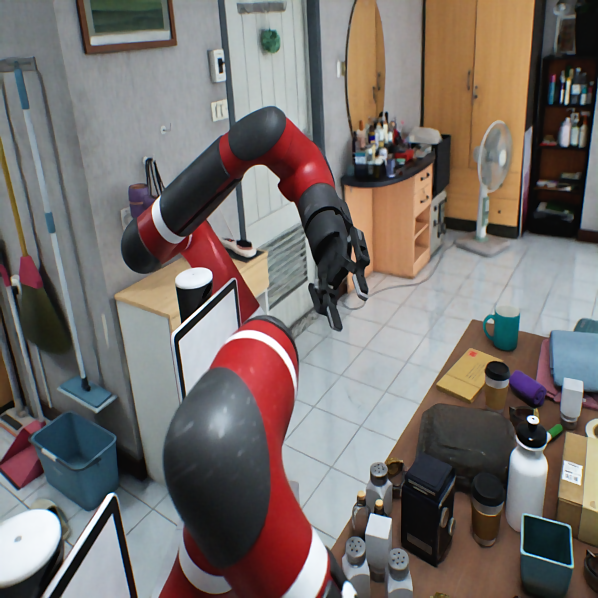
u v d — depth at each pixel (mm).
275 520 458
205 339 1105
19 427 2741
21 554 523
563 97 4274
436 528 971
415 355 3122
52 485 2432
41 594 558
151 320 2037
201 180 989
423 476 983
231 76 2569
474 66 4304
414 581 987
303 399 2846
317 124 3331
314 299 925
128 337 2177
